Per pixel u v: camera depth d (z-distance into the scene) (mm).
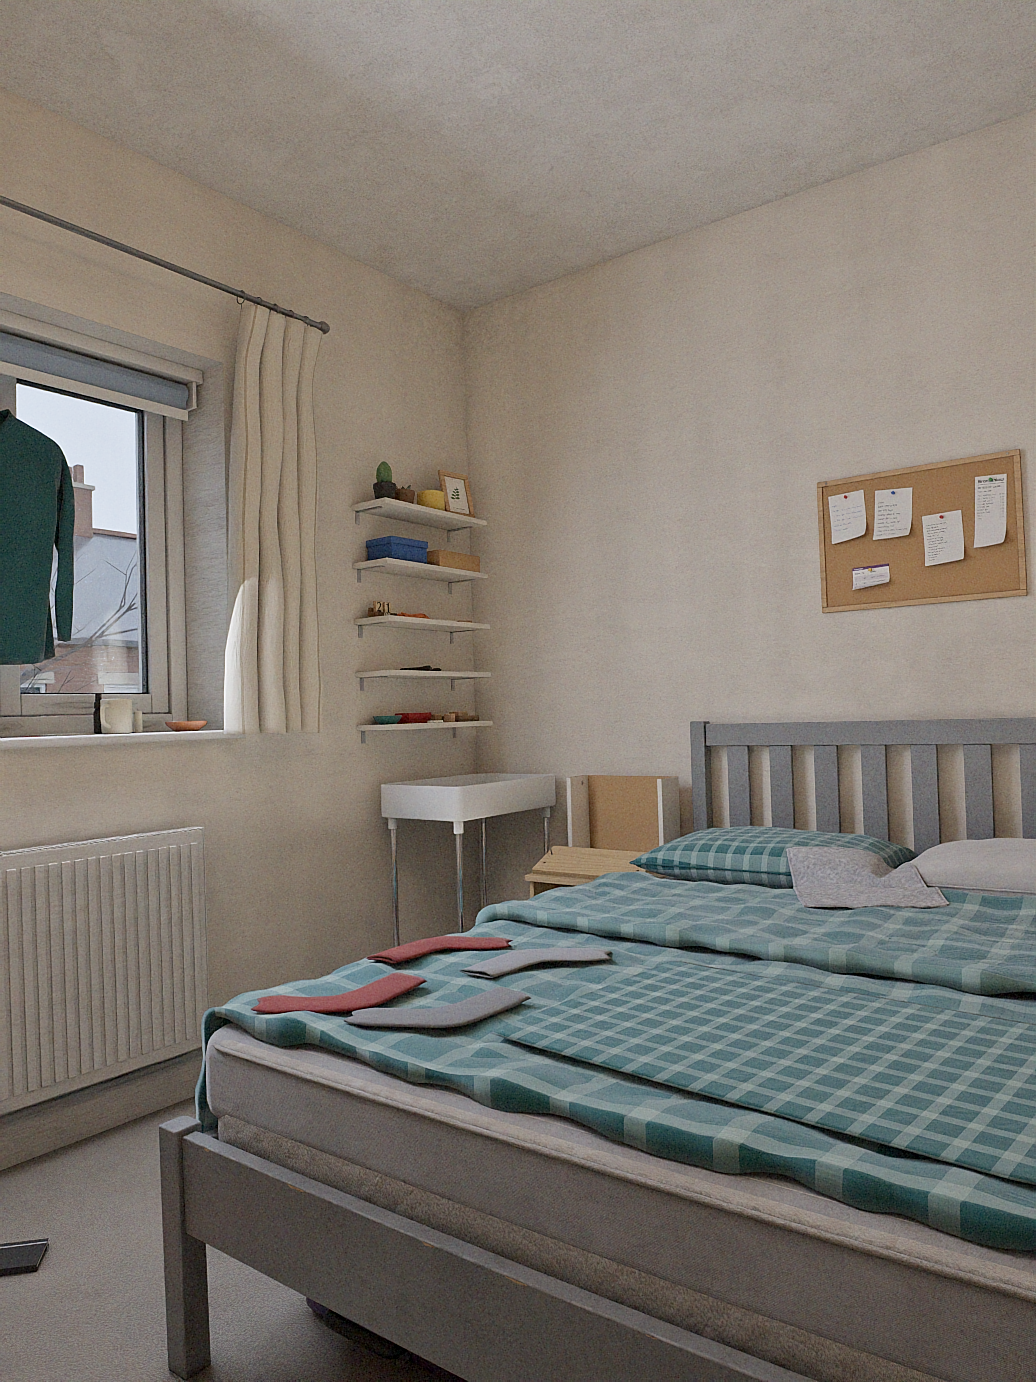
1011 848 2220
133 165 2573
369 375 3288
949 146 2631
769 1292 926
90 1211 1984
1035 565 2509
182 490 2910
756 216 2983
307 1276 1290
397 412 3396
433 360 3566
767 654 2967
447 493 3443
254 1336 1562
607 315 3320
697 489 3112
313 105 2412
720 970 1647
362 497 3240
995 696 2570
